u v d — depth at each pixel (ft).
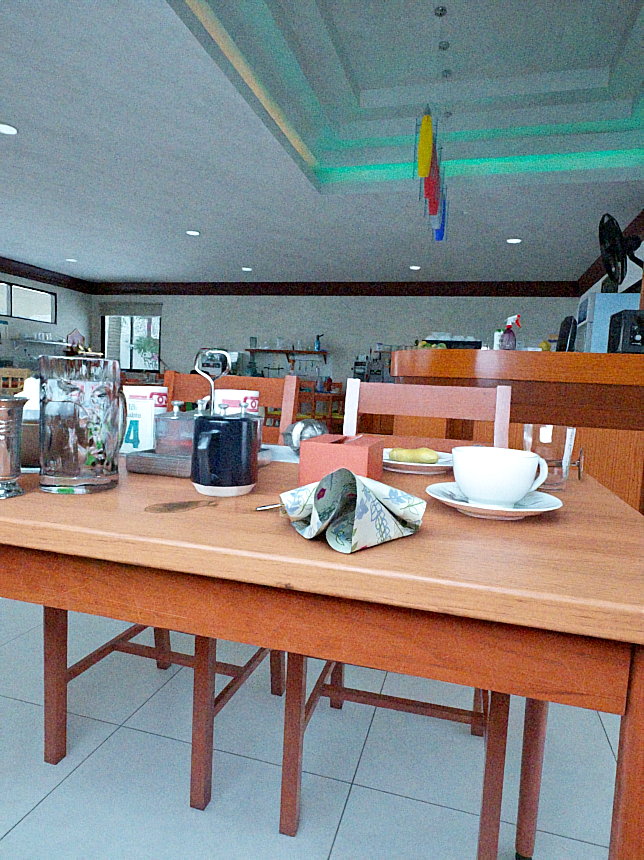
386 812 3.742
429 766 4.217
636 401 9.622
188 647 5.882
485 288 29.318
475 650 1.450
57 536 1.619
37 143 14.091
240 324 33.410
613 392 9.711
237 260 26.932
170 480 2.376
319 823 3.621
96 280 34.897
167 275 31.925
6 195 18.489
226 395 3.298
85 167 15.593
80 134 13.429
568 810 3.840
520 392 10.137
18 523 1.657
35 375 18.271
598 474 9.891
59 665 3.991
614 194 15.688
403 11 11.716
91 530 1.590
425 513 1.988
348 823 3.632
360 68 13.909
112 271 31.506
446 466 2.789
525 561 1.482
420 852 3.434
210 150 14.003
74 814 3.597
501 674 1.436
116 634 6.095
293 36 11.815
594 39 12.332
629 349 9.569
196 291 34.002
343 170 16.959
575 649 1.381
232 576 1.470
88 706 4.762
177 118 12.345
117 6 8.665
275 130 13.082
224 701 3.924
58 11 8.855
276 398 4.879
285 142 13.765
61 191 17.796
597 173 14.811
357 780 4.030
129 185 16.912
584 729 4.779
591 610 1.229
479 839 3.201
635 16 11.062
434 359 10.699
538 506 2.025
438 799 3.883
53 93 11.496
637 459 9.700
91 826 3.509
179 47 9.668
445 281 29.659
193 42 9.504
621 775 1.384
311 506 1.571
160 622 1.712
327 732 4.566
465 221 18.891
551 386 9.984
